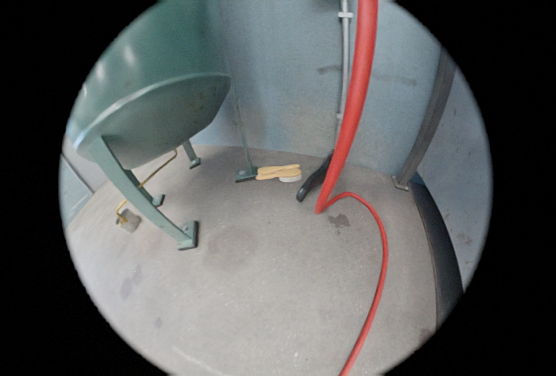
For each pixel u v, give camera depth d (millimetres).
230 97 491
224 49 172
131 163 153
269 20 199
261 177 419
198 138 800
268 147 621
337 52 226
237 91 458
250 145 659
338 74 280
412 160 273
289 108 442
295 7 144
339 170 113
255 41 273
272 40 259
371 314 114
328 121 415
